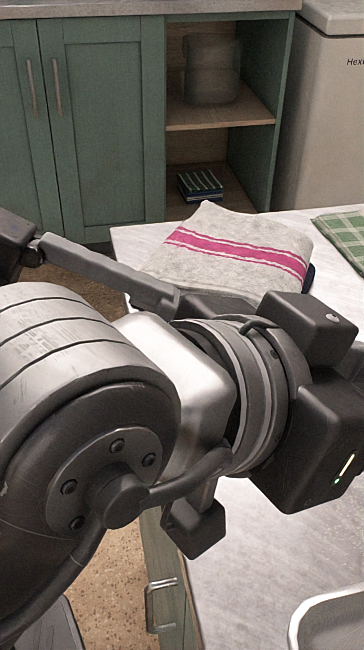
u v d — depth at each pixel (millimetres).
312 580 427
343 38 1794
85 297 2073
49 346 158
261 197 2263
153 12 1674
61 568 161
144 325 219
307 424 219
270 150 2103
